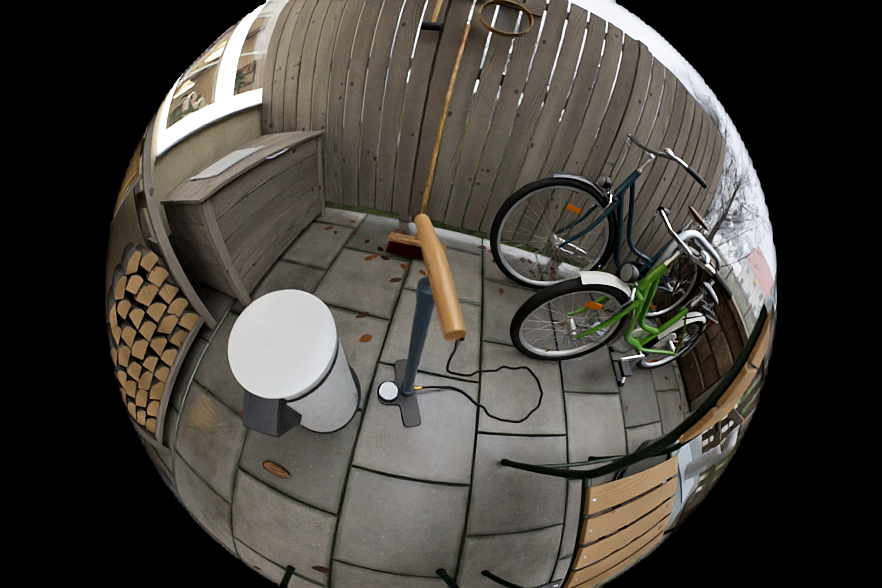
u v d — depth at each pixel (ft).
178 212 1.558
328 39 2.028
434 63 2.587
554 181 2.764
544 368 3.132
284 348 1.235
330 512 1.442
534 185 2.874
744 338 1.387
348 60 2.464
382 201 4.606
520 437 2.396
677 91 1.281
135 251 0.711
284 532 1.018
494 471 2.077
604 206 2.826
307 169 3.481
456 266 4.279
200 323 2.063
